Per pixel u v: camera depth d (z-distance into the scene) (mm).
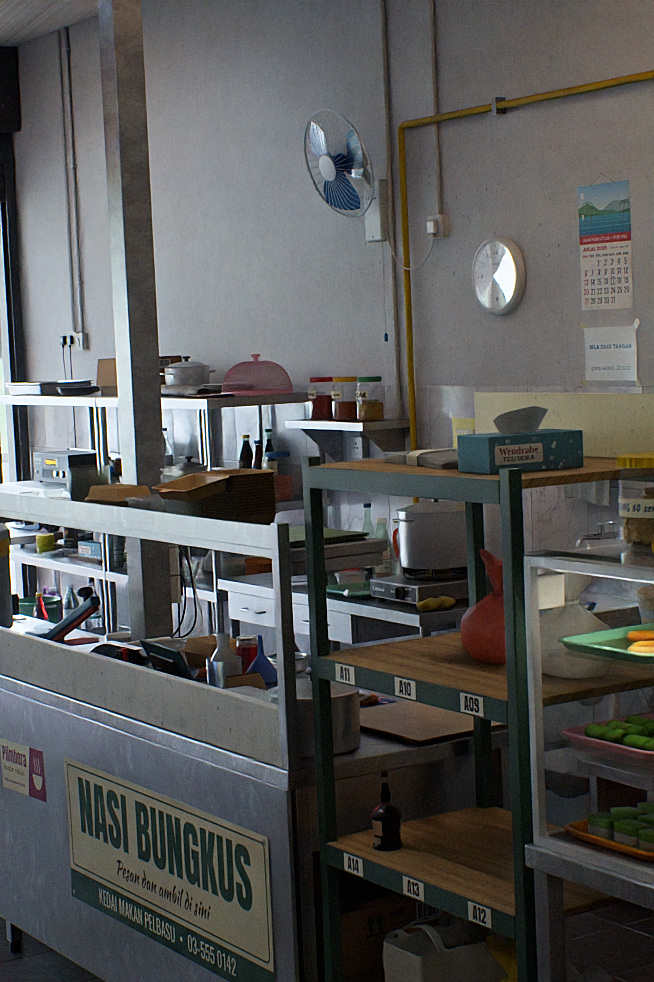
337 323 7661
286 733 3940
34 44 9937
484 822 4033
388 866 3736
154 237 8959
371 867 3782
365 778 4115
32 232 10158
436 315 7075
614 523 6176
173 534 4328
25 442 10368
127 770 4601
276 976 4052
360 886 4644
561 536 6556
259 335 8200
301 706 4054
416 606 6480
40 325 10170
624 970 5077
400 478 3580
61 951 5046
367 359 7496
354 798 4101
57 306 9963
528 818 3357
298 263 7878
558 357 6489
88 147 9487
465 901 3513
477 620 3710
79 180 9607
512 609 3319
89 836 4822
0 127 10078
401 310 7267
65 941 5018
